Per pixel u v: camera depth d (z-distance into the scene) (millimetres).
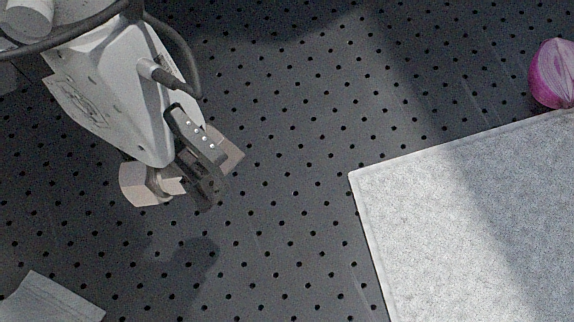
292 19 673
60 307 560
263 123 631
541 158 622
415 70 656
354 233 595
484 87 652
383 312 570
